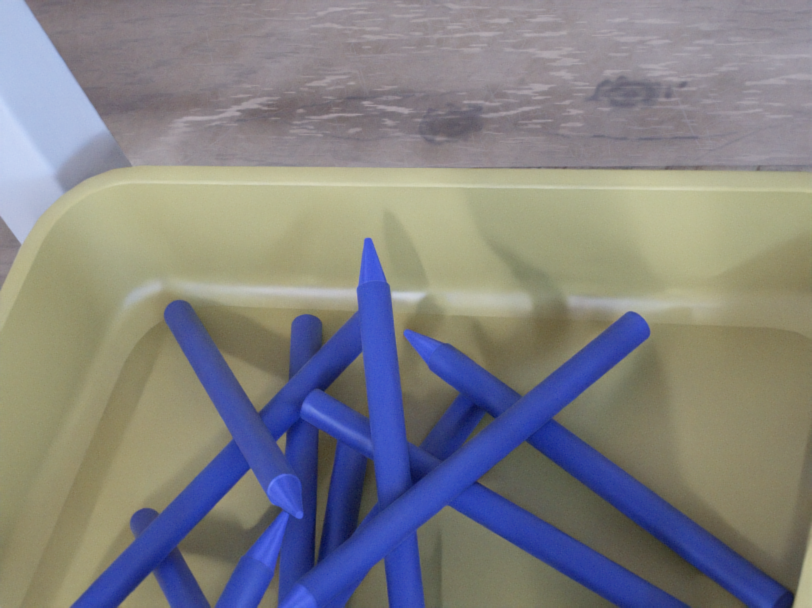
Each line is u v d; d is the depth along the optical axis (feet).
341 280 1.917
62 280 1.938
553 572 1.685
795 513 1.645
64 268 1.940
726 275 1.760
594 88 2.645
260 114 2.814
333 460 1.821
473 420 1.768
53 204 1.939
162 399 1.924
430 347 1.786
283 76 2.842
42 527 1.879
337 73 2.811
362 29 2.844
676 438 1.720
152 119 2.877
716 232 1.730
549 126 2.633
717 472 1.689
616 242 1.775
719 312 1.773
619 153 2.570
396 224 1.848
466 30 2.778
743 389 1.726
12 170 2.012
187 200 1.917
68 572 1.845
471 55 2.749
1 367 1.869
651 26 2.674
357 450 1.723
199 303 1.976
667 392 1.749
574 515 1.710
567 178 1.754
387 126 2.724
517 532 1.652
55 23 3.062
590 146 2.592
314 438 1.793
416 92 2.743
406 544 1.649
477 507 1.668
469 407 1.769
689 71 2.609
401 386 1.843
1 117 1.950
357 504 1.752
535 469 1.748
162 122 2.867
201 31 2.948
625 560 1.670
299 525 1.719
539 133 2.631
